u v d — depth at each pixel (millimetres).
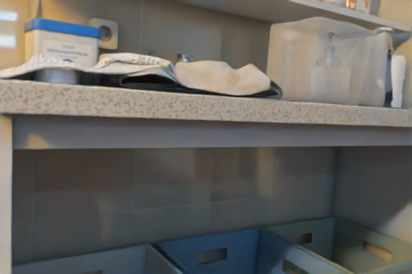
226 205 1256
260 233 1259
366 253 1355
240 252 1236
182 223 1177
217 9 1127
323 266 1026
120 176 1052
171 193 1142
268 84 617
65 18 929
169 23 1069
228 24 1170
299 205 1435
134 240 1100
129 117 516
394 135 900
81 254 1025
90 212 1022
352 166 1445
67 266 953
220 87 711
